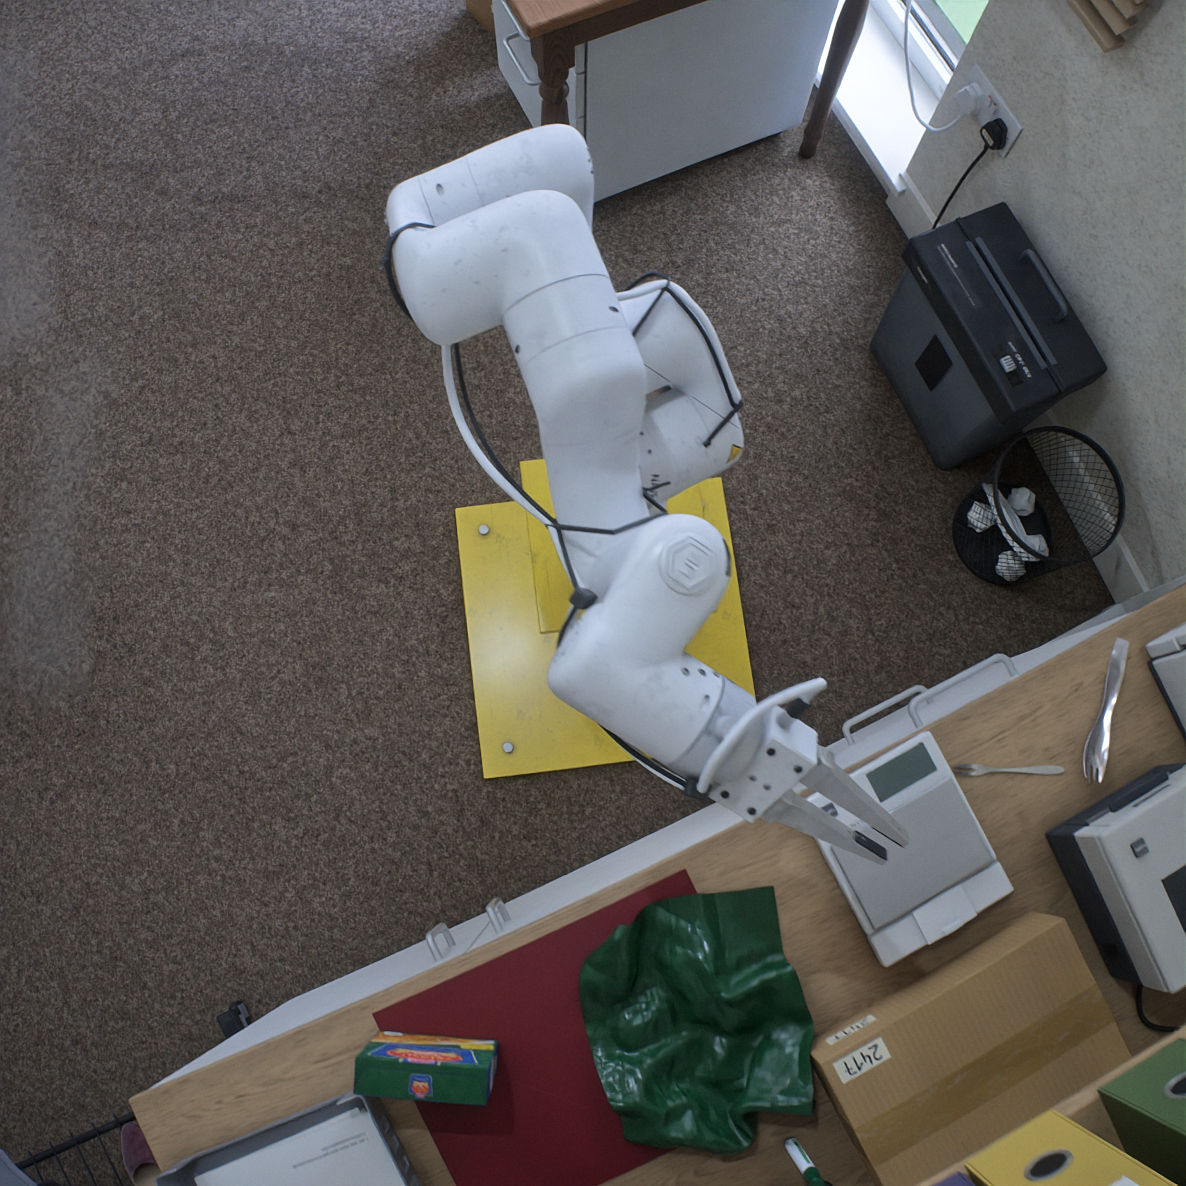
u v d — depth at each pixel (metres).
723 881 1.115
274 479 1.962
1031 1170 0.578
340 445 1.976
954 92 1.707
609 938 1.067
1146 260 1.458
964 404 1.749
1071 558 1.952
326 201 2.075
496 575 1.919
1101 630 1.190
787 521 1.958
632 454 0.800
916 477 1.978
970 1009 1.005
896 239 2.075
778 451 1.984
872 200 2.091
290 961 1.796
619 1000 1.079
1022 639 1.921
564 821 1.850
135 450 1.971
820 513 1.961
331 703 1.884
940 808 1.101
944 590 1.937
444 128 2.110
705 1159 1.058
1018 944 1.021
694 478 1.012
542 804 1.855
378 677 1.894
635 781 1.865
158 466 1.965
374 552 1.937
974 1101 0.986
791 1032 1.067
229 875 1.823
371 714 1.881
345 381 2.000
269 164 2.092
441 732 1.877
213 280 2.039
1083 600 1.937
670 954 1.084
